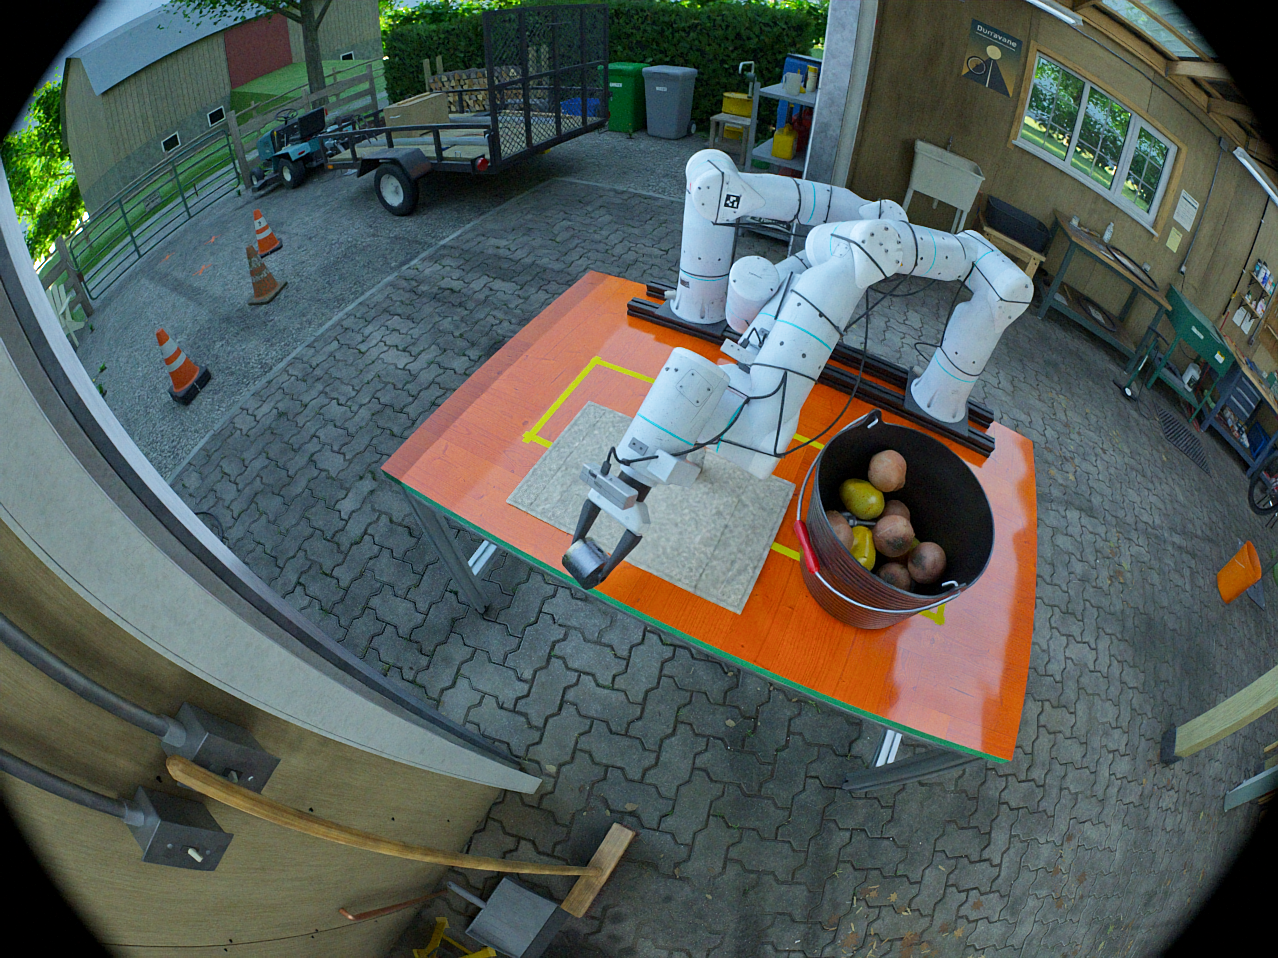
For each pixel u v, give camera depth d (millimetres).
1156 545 1755
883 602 679
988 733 677
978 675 749
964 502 771
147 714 218
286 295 2956
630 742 1391
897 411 1137
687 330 1294
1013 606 830
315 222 3807
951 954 814
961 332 928
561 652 1565
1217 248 1663
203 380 2359
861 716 782
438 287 2848
